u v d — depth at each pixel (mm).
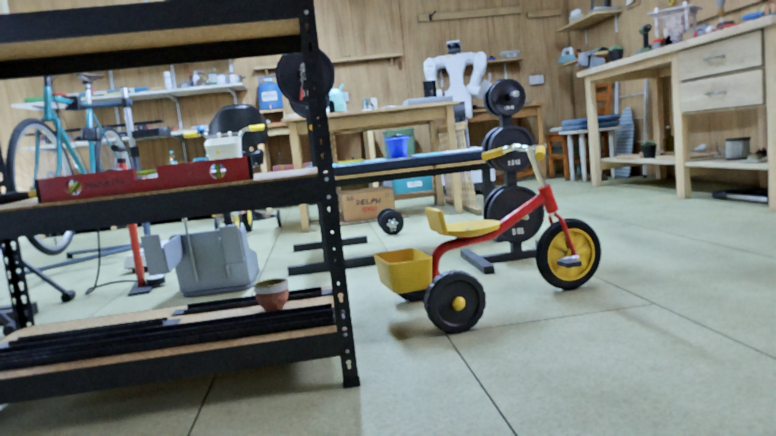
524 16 6111
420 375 1334
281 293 1499
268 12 1200
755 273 1843
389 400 1222
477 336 1548
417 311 1830
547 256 1841
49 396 1239
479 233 1701
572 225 1848
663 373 1209
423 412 1153
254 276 2534
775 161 2781
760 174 3621
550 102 6250
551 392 1179
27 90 5643
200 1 1182
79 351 1296
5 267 1596
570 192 4483
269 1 1197
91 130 3631
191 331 1395
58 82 5667
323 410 1209
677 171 3553
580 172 6123
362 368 1413
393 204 4083
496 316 1697
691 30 4238
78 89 5695
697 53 3225
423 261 1650
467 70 6108
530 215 2354
